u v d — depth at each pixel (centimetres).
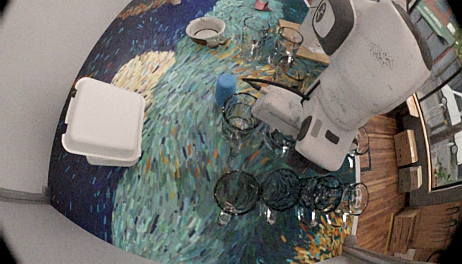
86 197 36.0
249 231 37.3
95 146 27.0
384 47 6.7
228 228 37.5
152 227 35.9
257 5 68.3
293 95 23.8
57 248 13.3
